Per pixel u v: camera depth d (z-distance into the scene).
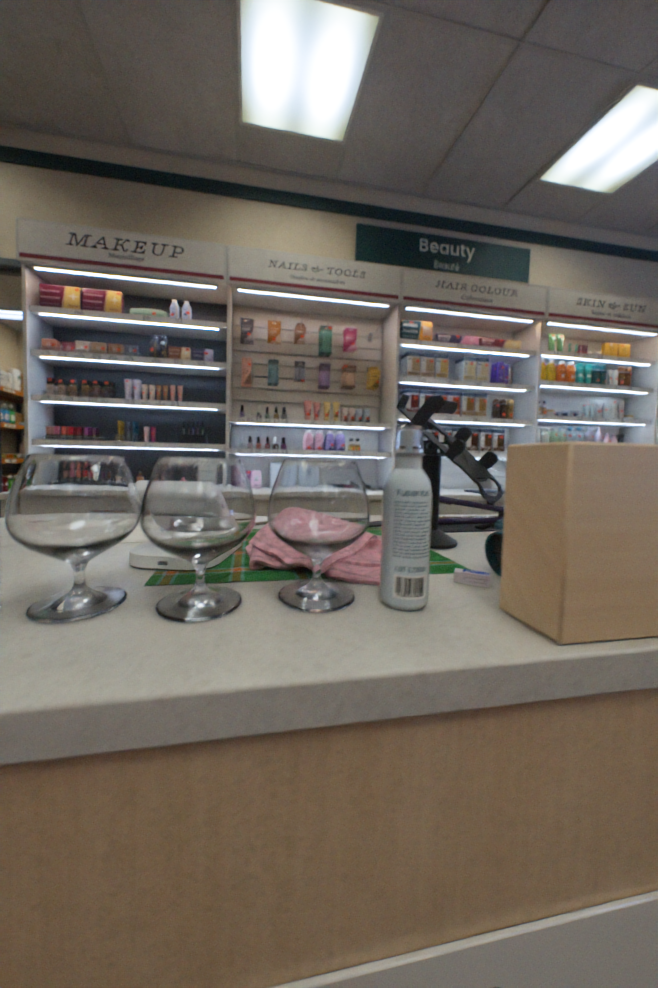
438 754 0.229
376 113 1.773
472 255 2.375
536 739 0.243
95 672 0.209
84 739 0.184
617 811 0.259
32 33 1.468
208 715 0.196
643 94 1.651
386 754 0.222
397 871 0.228
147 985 0.202
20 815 0.185
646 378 2.499
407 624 0.279
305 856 0.216
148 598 0.319
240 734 0.199
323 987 0.217
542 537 0.265
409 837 0.229
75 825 0.191
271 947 0.215
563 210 2.420
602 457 0.247
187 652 0.232
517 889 0.246
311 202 2.181
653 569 0.261
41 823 0.187
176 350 1.895
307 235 2.200
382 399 2.278
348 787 0.219
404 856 0.229
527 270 2.456
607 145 1.917
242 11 1.377
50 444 1.789
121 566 0.409
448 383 2.169
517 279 2.445
